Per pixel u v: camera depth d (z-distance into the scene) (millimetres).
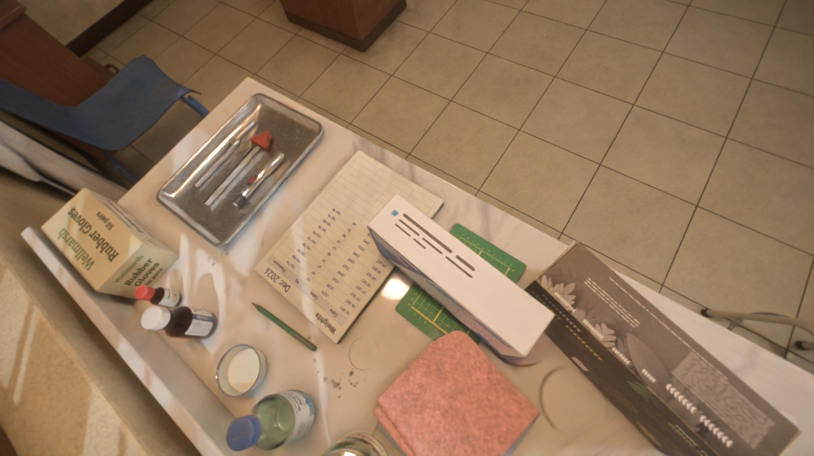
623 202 1385
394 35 1996
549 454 409
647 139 1487
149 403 445
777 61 1560
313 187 619
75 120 1339
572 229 1368
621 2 1852
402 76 1850
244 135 695
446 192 577
